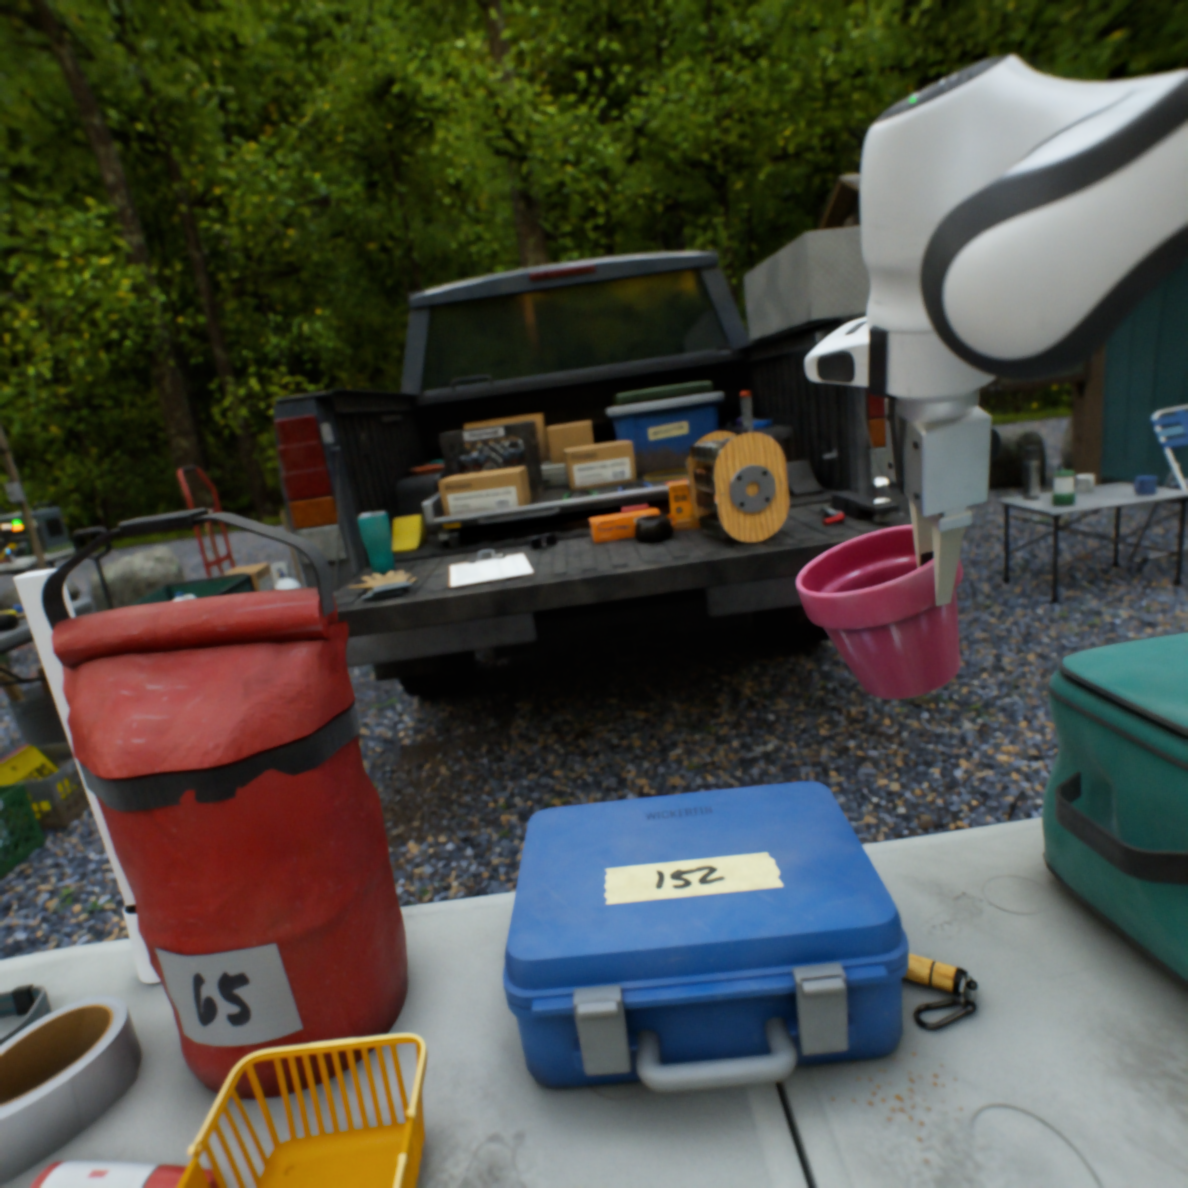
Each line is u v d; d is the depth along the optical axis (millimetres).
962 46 11075
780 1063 505
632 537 2311
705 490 2069
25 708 3311
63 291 12056
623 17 19338
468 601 1916
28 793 2877
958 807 2143
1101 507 3506
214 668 562
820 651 3487
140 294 12888
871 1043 547
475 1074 598
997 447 555
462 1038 636
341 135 16637
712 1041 549
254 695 550
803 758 2544
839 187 5080
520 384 3551
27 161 16018
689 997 523
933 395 507
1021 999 592
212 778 531
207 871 546
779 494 1968
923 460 539
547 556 2223
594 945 541
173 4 15515
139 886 565
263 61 22902
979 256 358
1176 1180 484
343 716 602
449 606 1918
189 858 546
